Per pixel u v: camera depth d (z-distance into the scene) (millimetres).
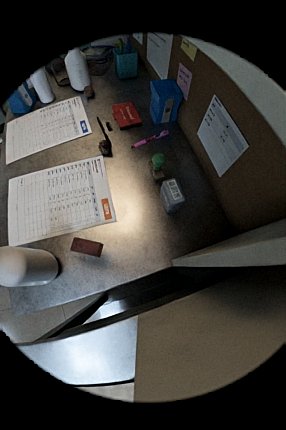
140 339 191
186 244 410
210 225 428
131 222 420
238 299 204
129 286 1074
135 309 432
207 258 179
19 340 914
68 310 1008
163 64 471
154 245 406
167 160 481
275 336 101
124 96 557
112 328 295
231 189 383
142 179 458
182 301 293
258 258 99
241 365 89
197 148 470
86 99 546
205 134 409
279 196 260
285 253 77
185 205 441
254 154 284
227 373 87
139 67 620
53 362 266
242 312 165
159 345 161
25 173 448
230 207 408
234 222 410
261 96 62
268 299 167
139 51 602
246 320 146
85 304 1026
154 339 179
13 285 253
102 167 461
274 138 233
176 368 114
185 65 372
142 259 395
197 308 231
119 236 408
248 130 277
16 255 258
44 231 401
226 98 297
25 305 347
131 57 513
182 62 378
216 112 340
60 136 490
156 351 151
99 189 441
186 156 489
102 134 499
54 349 275
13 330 931
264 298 174
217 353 114
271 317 130
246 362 89
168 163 478
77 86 531
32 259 286
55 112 521
